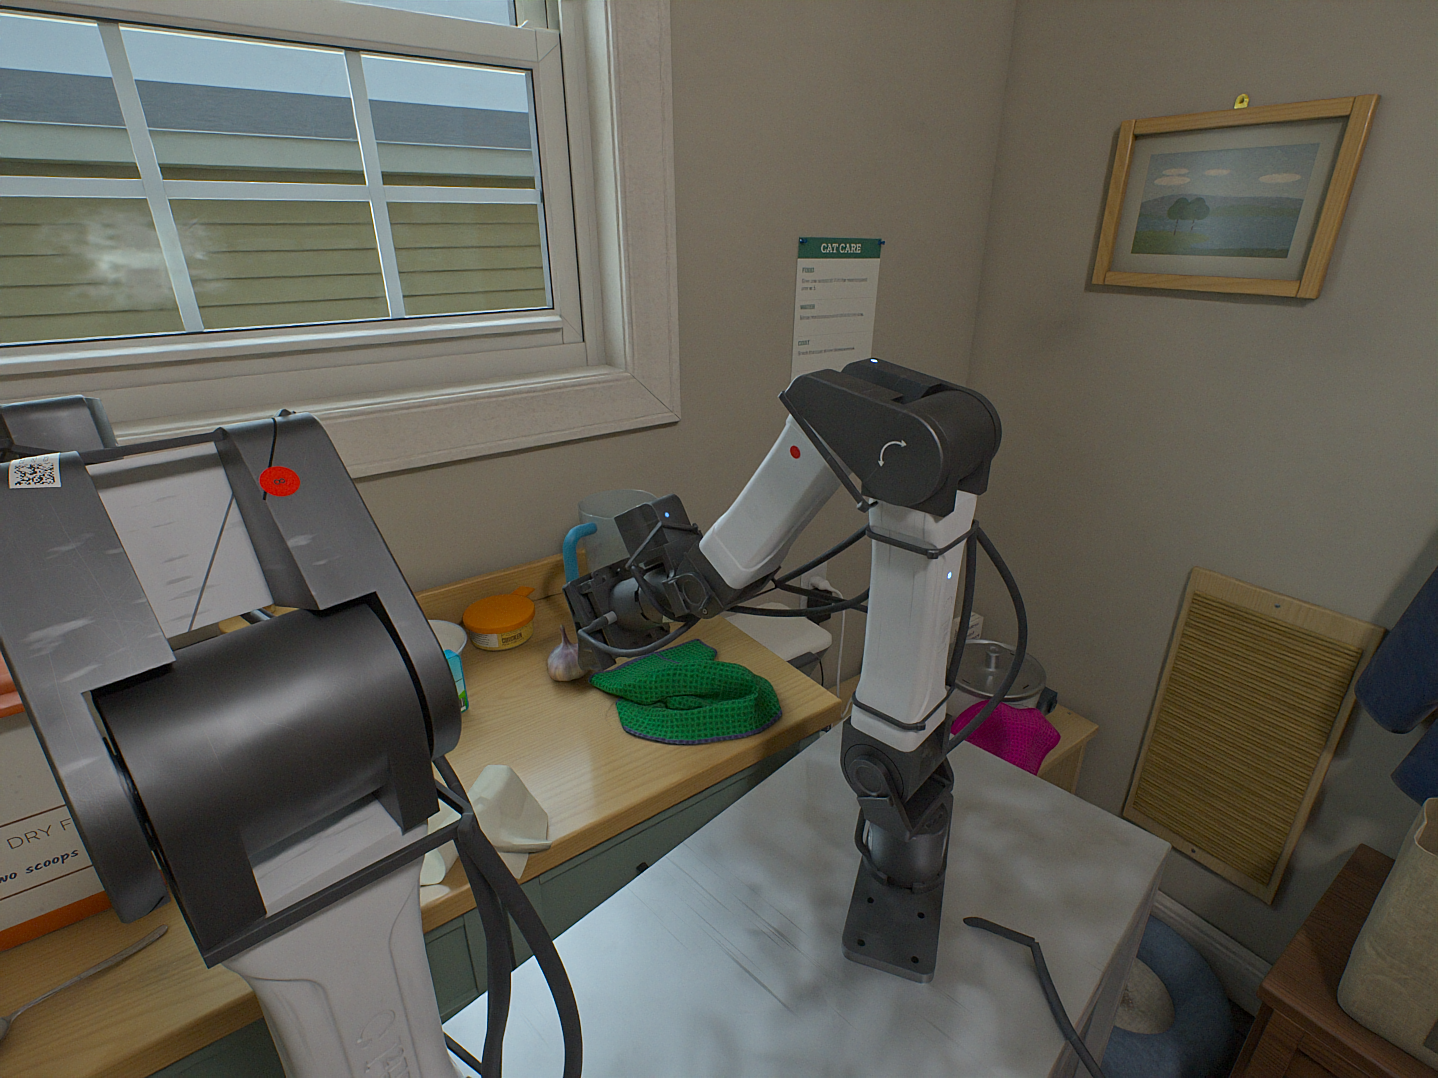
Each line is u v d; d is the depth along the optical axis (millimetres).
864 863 617
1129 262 1258
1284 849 1266
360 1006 239
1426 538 1030
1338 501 1103
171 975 546
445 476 978
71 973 548
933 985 530
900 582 510
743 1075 474
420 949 255
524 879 655
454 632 957
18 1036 505
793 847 647
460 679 825
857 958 544
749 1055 485
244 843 190
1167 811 1421
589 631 729
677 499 702
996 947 557
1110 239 1260
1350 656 1120
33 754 526
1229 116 1084
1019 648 592
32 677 168
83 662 175
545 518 1088
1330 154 1013
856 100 1179
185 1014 519
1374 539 1078
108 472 217
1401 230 978
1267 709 1232
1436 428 995
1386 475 1050
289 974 214
